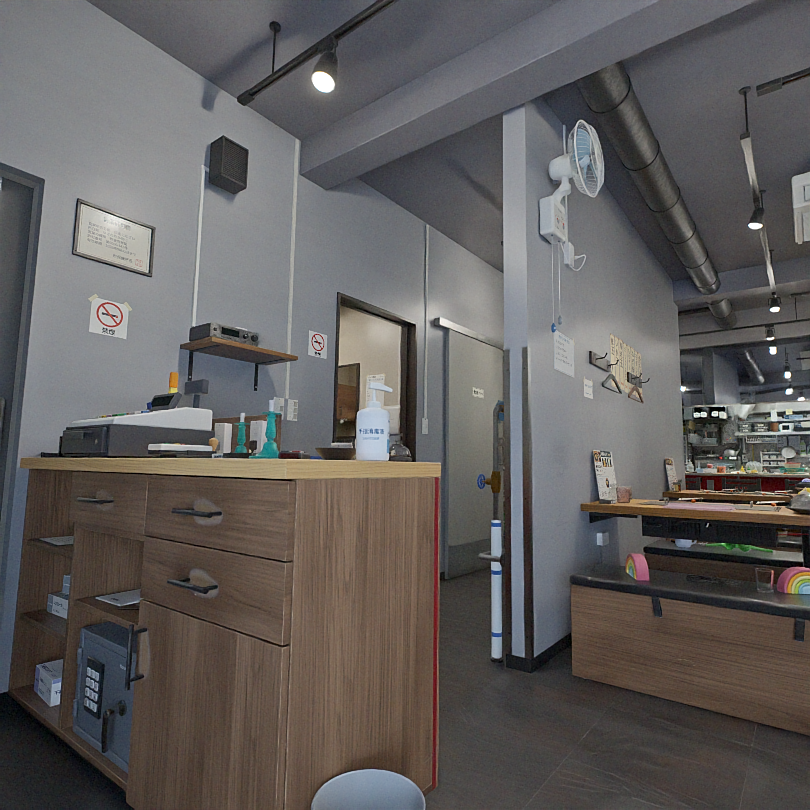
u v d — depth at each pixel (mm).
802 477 5702
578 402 2941
